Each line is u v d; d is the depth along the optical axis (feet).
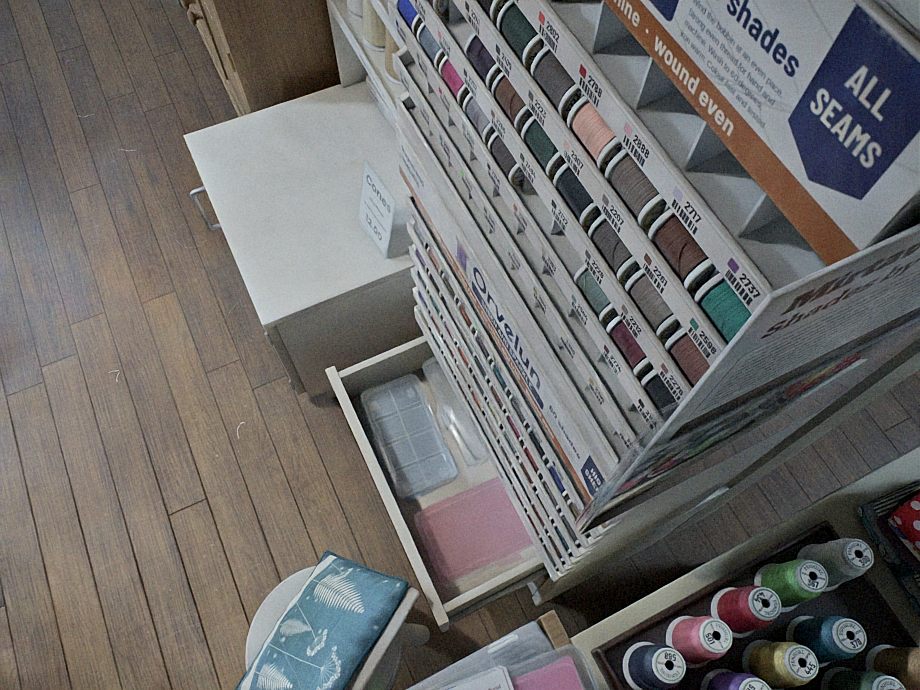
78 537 4.748
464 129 1.944
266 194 4.397
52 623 4.508
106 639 4.473
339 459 5.030
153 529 4.782
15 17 6.946
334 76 4.941
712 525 4.883
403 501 3.792
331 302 4.120
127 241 5.813
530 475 2.857
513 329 2.234
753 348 0.881
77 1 7.070
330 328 4.363
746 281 1.064
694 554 4.792
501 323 2.332
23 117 6.379
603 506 1.526
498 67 1.671
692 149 1.136
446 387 4.095
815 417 2.696
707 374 0.900
